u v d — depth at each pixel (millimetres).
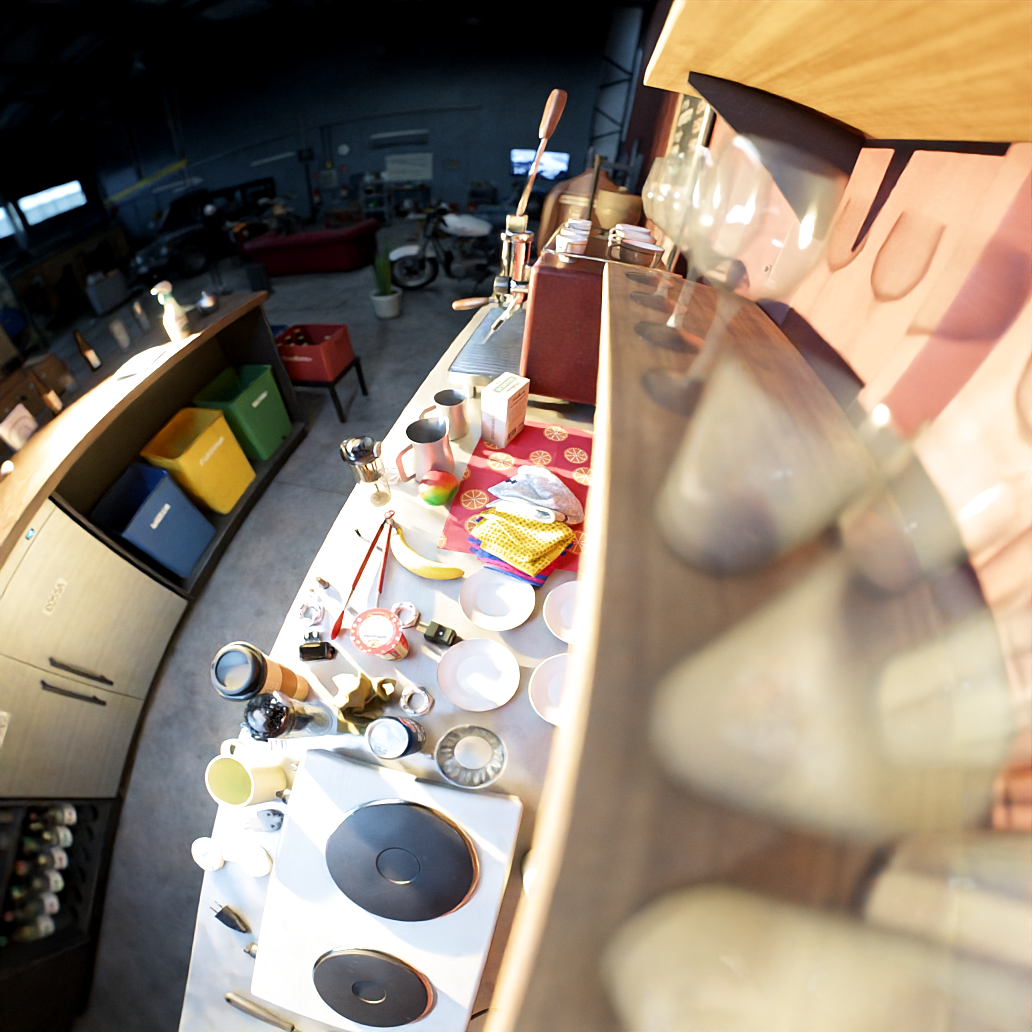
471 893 291
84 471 922
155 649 1069
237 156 5524
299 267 3984
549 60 3746
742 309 404
